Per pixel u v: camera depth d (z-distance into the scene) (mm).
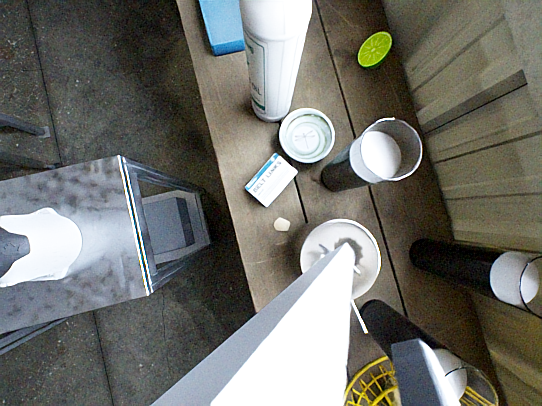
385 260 300
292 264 294
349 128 309
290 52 174
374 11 323
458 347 296
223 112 303
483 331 322
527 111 208
